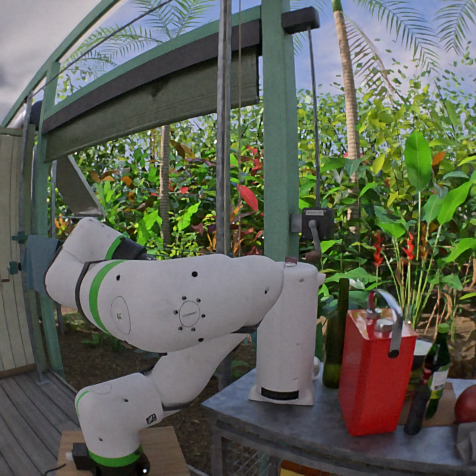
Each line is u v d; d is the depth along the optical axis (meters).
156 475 0.597
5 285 2.001
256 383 0.737
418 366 0.641
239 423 0.667
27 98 1.943
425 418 0.555
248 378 0.853
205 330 0.400
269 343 0.690
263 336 0.703
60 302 0.616
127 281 0.381
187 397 0.654
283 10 1.011
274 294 0.519
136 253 0.727
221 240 0.946
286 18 0.985
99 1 1.767
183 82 1.313
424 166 2.870
